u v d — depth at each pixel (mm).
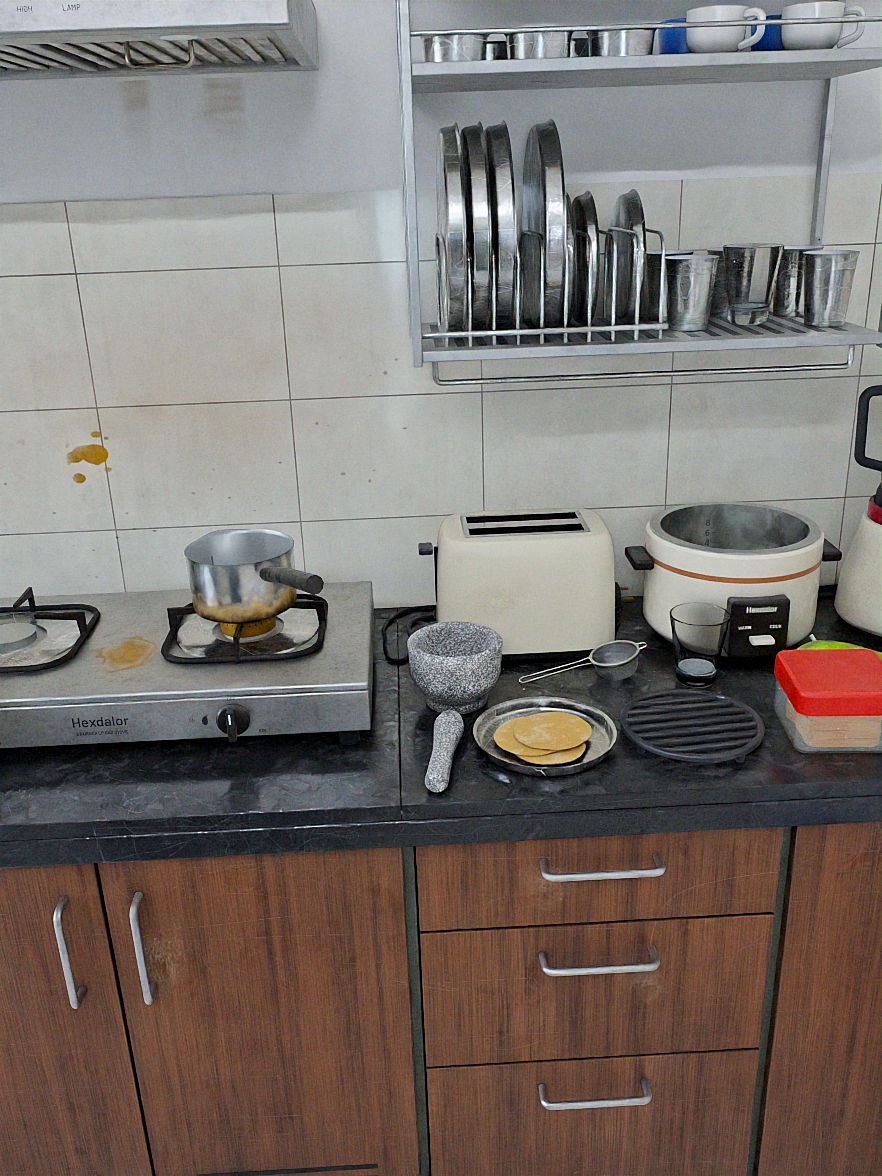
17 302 1544
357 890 1272
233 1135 1414
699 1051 1397
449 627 1452
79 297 1546
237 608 1356
